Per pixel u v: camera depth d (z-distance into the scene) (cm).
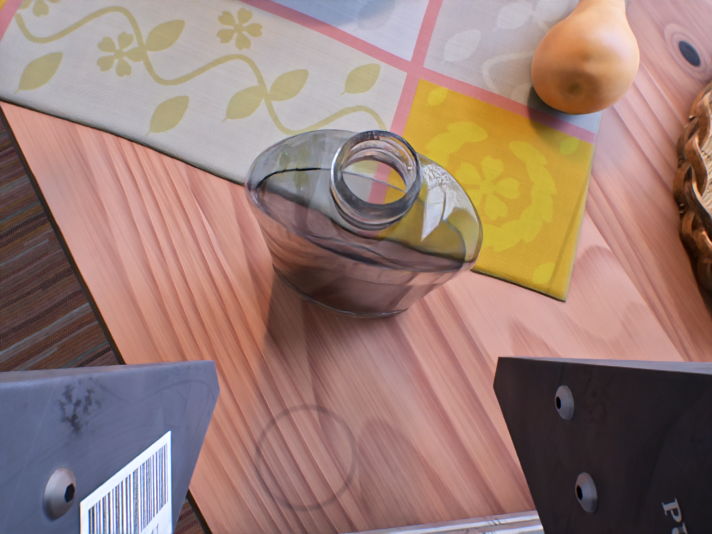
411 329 32.3
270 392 30.7
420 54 36.6
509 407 12.1
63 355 100.2
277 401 30.6
